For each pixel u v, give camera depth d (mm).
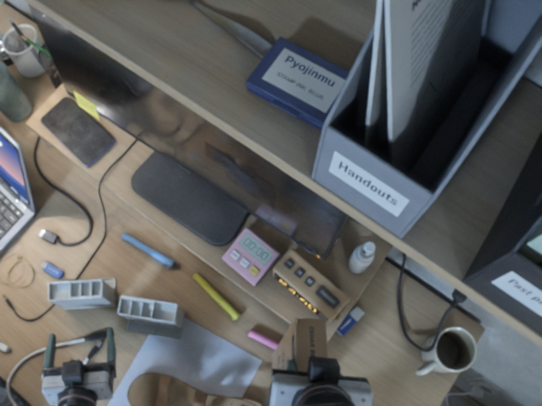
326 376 578
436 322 1023
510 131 447
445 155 434
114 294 1035
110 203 1101
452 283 415
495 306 398
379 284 1049
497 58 453
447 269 407
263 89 441
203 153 783
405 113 347
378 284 1049
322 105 436
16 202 1083
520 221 340
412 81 329
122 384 982
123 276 1052
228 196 865
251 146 452
